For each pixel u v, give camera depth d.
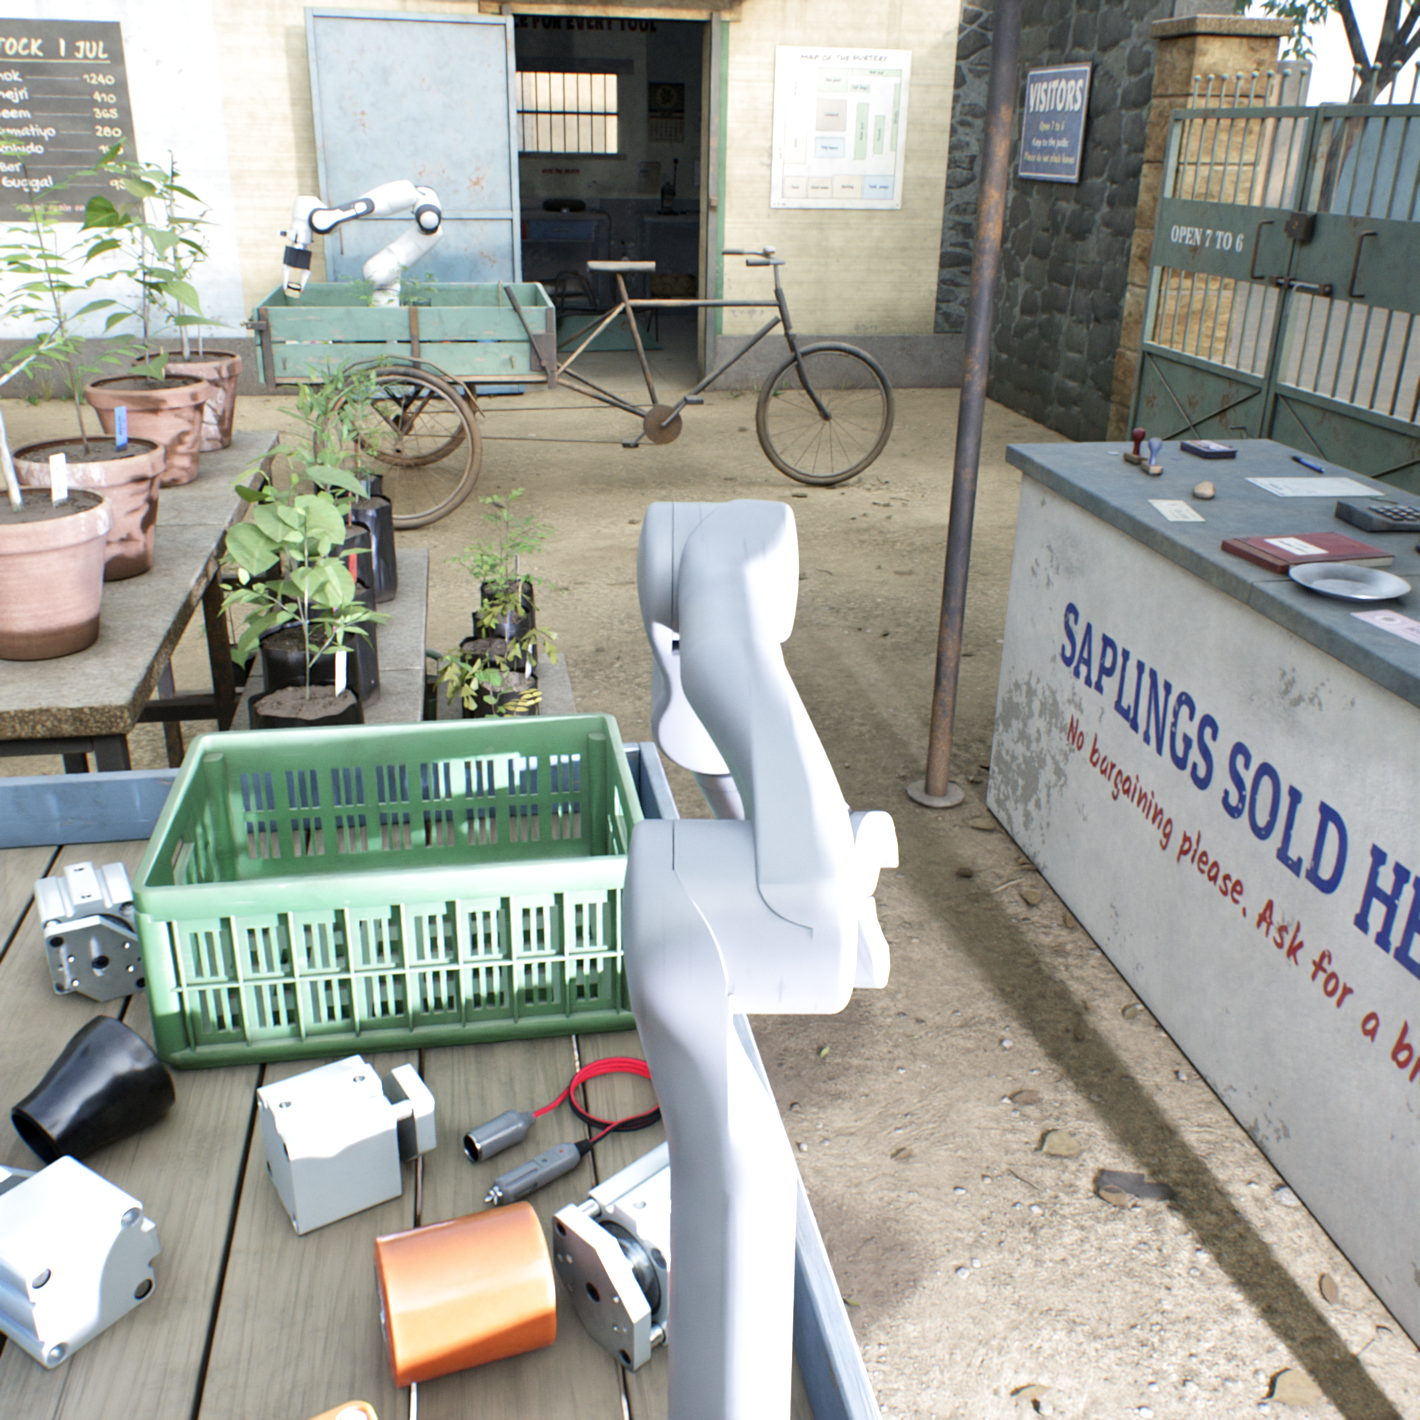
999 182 2.725
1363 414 4.635
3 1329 0.845
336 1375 0.828
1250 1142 2.160
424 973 1.209
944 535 5.435
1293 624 1.933
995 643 4.282
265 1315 0.869
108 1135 0.983
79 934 1.143
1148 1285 1.889
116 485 1.792
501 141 7.525
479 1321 0.796
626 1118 1.026
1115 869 2.580
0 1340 0.850
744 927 0.429
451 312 5.152
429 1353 0.788
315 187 7.533
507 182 7.615
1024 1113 2.216
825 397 8.256
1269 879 2.075
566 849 1.393
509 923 1.090
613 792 1.290
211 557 2.005
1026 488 2.902
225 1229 0.936
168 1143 1.013
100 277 1.775
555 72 10.953
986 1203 2.028
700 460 6.599
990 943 2.680
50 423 7.103
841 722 3.683
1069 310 7.134
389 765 1.455
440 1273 0.799
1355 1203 1.906
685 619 0.546
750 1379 0.475
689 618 0.540
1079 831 2.727
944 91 7.920
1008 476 6.406
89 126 7.229
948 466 6.581
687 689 0.499
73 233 7.410
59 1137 0.954
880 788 3.315
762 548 0.602
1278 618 1.968
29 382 7.641
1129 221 6.420
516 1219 0.834
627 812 1.176
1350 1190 1.915
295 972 1.065
